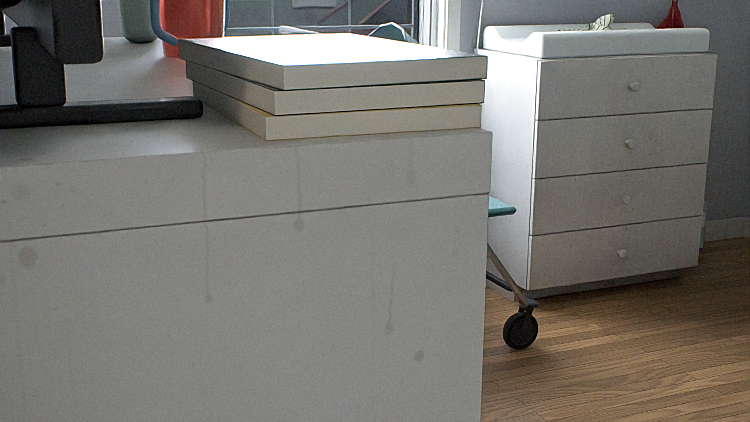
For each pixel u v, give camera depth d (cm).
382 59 58.5
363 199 57.2
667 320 346.7
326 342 58.4
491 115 365.5
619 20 398.0
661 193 367.8
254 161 54.0
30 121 59.2
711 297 370.5
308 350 58.1
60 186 50.1
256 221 54.9
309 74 55.9
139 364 54.1
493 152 366.7
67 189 50.3
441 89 59.7
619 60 346.1
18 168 49.1
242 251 54.9
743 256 421.8
